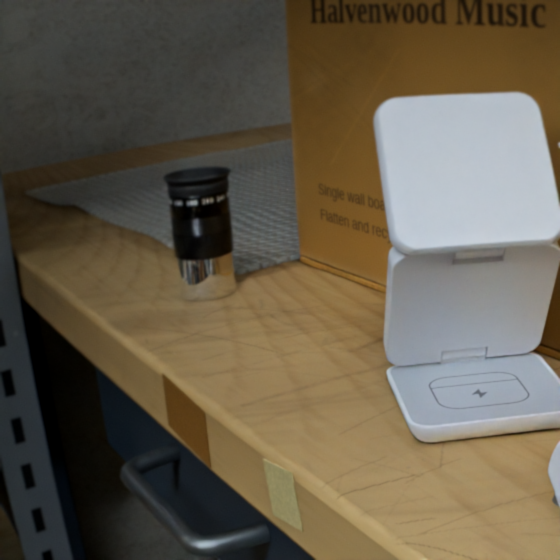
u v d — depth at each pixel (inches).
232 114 45.70
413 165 14.49
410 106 14.69
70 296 22.25
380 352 18.24
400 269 14.66
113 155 40.92
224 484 21.41
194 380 17.24
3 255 25.57
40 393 41.09
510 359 16.88
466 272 15.02
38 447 28.15
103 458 47.79
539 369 16.46
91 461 47.43
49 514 29.07
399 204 14.32
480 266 14.97
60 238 27.43
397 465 14.24
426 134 14.63
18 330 26.59
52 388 44.90
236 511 21.28
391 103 14.64
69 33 39.41
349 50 19.76
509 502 13.25
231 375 17.40
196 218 20.41
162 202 30.28
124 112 42.39
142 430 25.50
